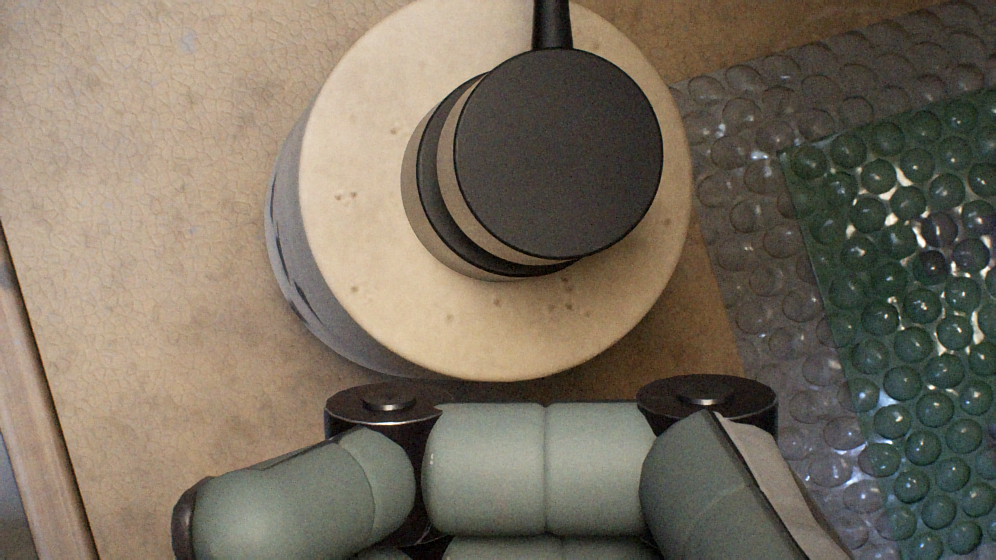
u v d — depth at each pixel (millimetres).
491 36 439
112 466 560
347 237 433
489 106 375
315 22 571
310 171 433
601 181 378
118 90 563
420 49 437
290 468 229
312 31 571
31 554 1388
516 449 240
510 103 376
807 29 591
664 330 582
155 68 565
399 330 434
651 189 379
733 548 207
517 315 438
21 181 559
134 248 562
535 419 241
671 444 233
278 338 567
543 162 376
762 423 239
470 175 375
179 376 563
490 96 375
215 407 564
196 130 566
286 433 567
